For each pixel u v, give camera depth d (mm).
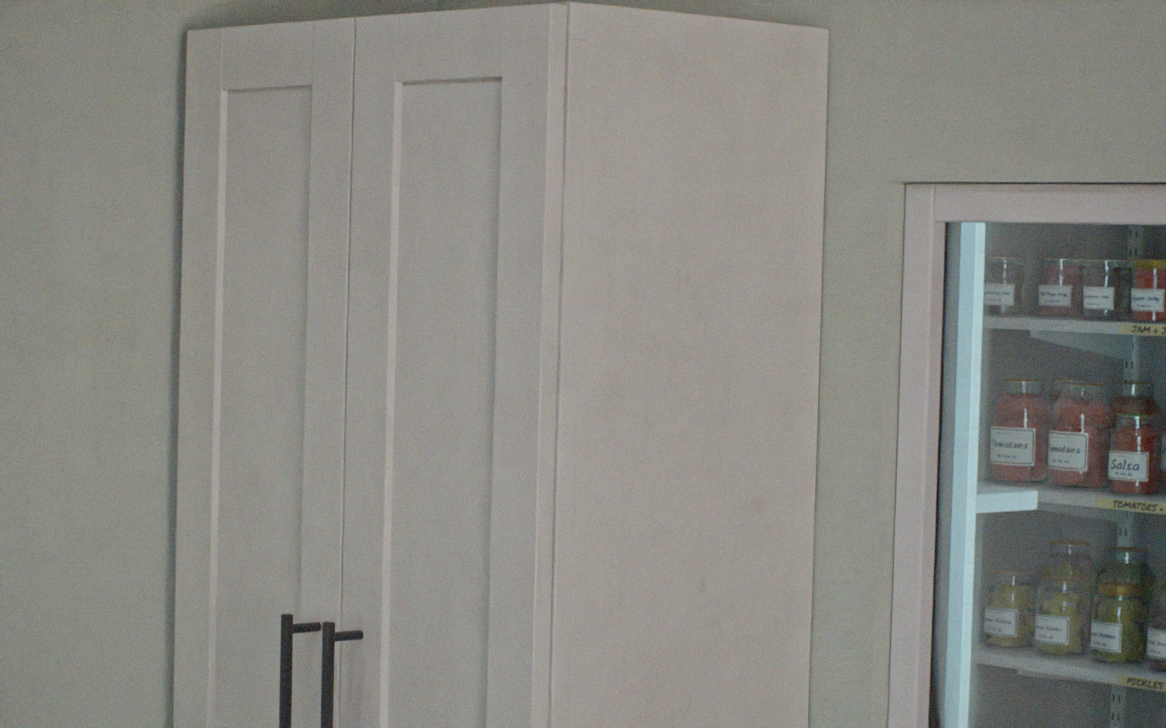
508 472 2418
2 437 2687
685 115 2478
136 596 2796
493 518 2434
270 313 2683
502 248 2421
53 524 2729
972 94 2471
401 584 2541
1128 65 2346
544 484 2396
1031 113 2423
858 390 2573
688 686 2516
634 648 2470
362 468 2568
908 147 2526
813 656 2617
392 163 2532
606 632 2447
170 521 2819
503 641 2426
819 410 2609
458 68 2463
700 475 2512
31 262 2698
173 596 2825
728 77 2510
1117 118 2355
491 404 2446
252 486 2707
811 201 2588
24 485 2706
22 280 2693
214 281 2737
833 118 2593
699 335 2503
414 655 2528
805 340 2592
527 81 2396
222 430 2743
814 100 2584
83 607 2756
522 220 2402
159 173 2789
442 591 2498
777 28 2548
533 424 2394
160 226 2793
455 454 2483
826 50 2591
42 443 2716
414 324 2523
